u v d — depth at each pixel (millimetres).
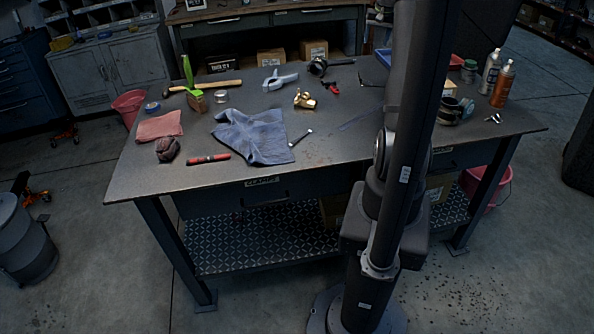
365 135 995
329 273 1557
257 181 942
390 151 610
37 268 1478
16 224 1338
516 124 1016
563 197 1816
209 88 1320
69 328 1317
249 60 3227
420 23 310
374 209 715
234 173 884
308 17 2553
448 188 1417
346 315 1115
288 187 986
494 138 965
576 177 1805
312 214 1478
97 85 2678
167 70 2759
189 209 964
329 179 999
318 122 1065
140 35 2489
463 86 1247
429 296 1414
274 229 1420
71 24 2484
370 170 739
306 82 1309
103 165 2337
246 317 1393
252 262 1290
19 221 1362
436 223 1390
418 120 380
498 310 1310
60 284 1511
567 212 1714
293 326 1353
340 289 1436
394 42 617
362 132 1008
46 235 1607
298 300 1452
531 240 1591
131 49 2548
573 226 1625
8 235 1291
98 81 2656
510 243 1594
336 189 1037
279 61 2913
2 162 2477
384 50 1498
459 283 1449
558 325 1194
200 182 862
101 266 1614
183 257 1148
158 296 1479
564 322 1197
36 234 1485
